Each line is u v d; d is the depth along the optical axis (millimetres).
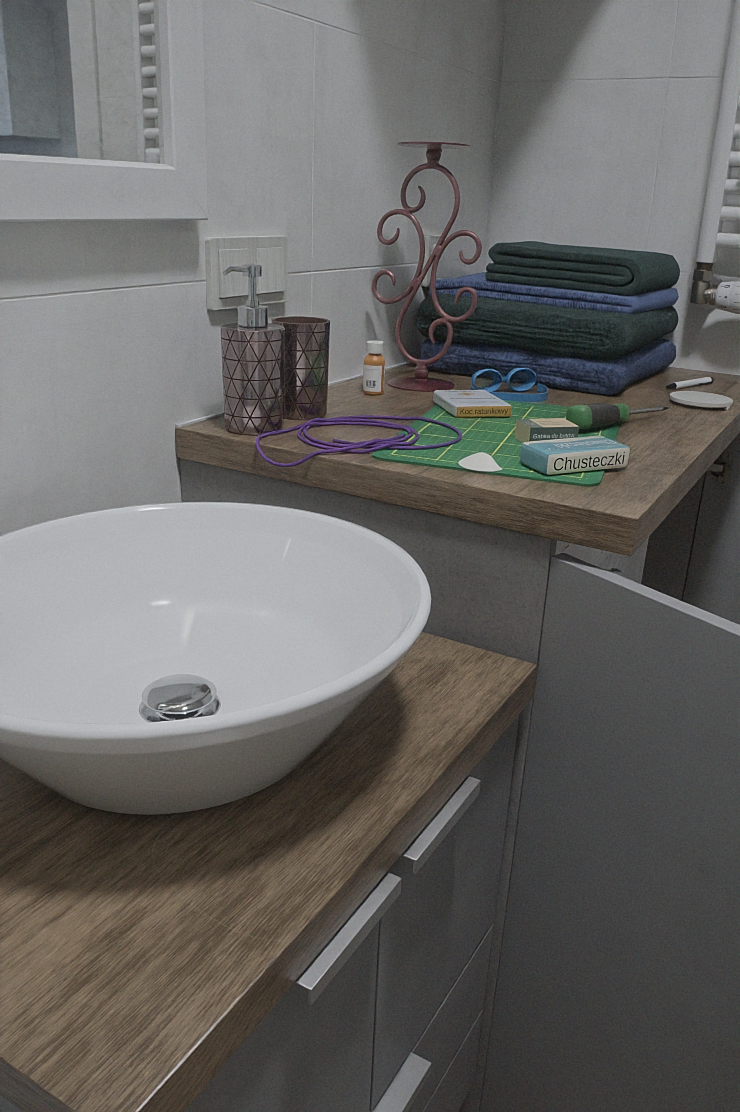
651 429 1101
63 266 844
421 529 907
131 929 539
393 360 1451
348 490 931
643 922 847
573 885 916
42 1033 468
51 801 651
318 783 683
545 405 1198
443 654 886
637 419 1151
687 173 1449
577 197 1552
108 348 918
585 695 847
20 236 795
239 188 1034
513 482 868
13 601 766
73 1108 430
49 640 776
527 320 1299
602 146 1503
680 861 795
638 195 1499
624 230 1529
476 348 1368
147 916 550
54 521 824
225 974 510
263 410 994
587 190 1539
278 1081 594
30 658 749
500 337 1332
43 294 832
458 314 1353
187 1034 472
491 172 1610
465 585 901
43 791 661
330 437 1008
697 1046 824
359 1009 697
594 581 808
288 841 620
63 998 490
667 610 750
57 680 742
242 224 1054
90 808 645
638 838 830
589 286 1321
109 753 519
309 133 1124
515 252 1360
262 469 982
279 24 1027
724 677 718
